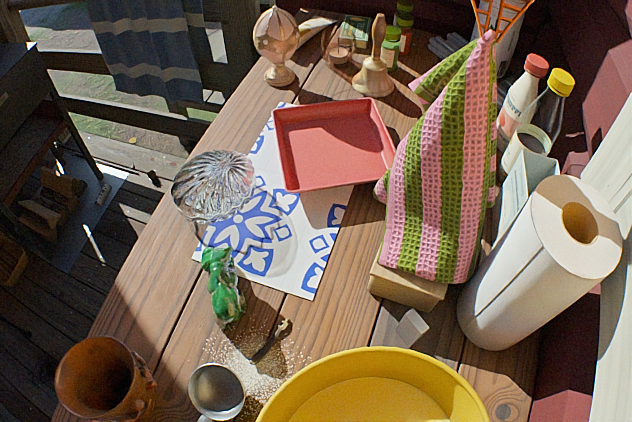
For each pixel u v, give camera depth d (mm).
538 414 390
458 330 484
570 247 292
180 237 565
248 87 752
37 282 1454
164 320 493
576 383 342
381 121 650
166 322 492
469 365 456
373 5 940
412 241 455
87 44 2557
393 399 401
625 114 335
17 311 1365
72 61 1424
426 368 384
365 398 403
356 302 511
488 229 570
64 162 1822
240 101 728
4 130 1087
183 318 496
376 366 405
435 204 419
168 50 1193
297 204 595
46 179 1647
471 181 380
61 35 2725
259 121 697
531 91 546
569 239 297
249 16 1021
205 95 1604
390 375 413
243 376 455
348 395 406
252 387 447
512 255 346
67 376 340
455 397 373
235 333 487
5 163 1300
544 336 469
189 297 519
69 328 1347
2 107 1044
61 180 1615
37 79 1176
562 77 430
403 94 740
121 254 1548
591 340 358
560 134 598
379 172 618
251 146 663
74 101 1676
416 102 727
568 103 598
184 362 462
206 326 491
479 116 338
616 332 274
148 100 2092
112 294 511
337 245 558
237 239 562
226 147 663
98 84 2229
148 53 1229
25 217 1564
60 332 1350
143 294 513
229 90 1310
